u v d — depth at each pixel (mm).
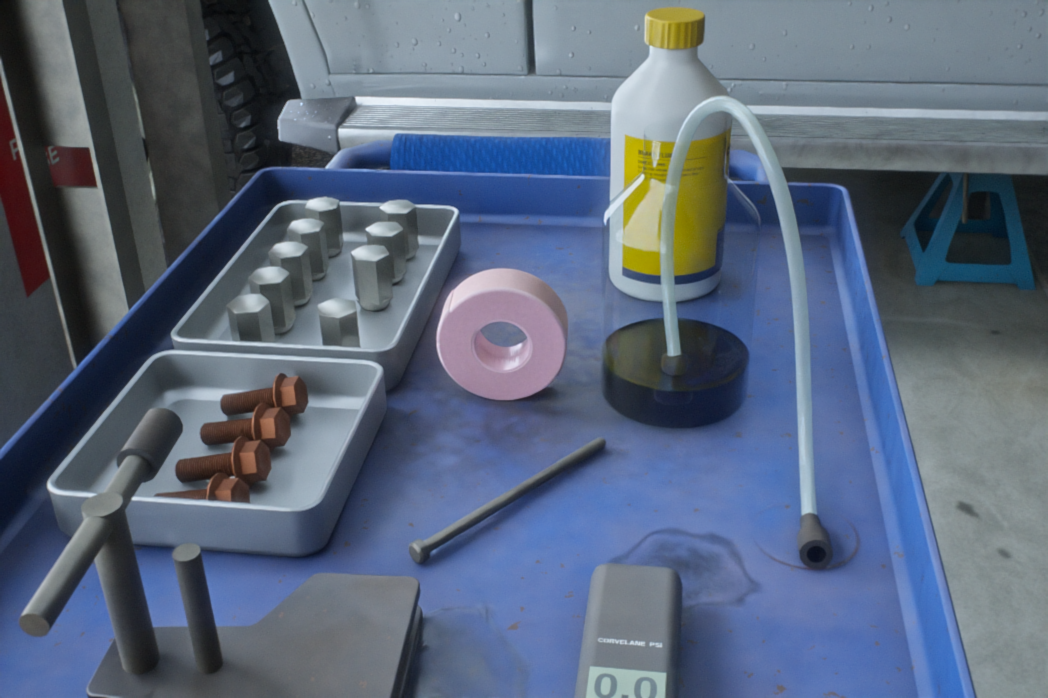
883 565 512
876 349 621
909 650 467
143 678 437
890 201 2980
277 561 525
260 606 499
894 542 524
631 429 610
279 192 866
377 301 718
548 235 825
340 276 767
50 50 803
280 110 2349
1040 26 1917
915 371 2256
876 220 2880
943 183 2678
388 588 477
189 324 671
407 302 733
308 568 520
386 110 2140
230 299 729
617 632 449
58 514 533
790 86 2054
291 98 2570
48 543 540
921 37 1956
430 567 519
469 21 2053
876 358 619
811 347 679
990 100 2022
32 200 833
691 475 573
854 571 509
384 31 2085
